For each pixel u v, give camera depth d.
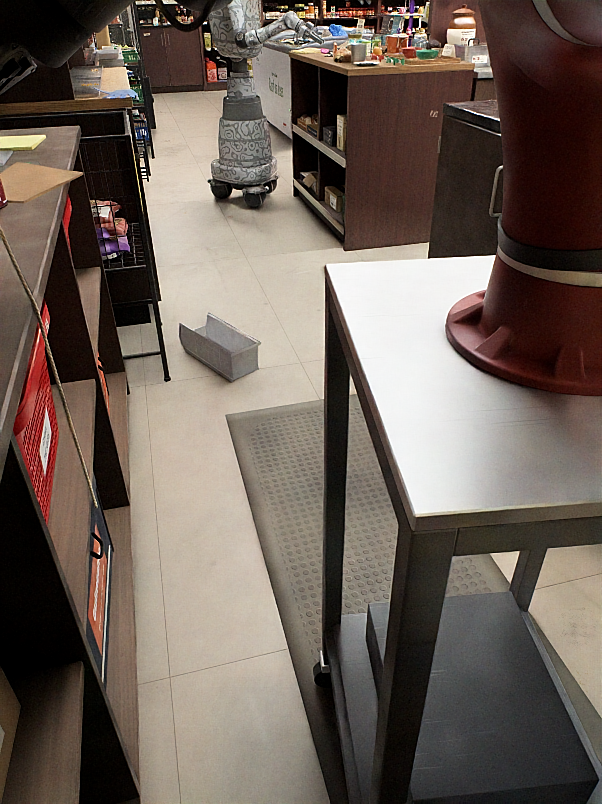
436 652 0.953
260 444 1.923
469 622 0.997
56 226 0.970
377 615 1.011
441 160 1.988
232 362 2.201
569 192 0.457
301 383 2.229
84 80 2.618
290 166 5.074
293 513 1.664
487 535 0.406
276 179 4.286
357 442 1.922
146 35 8.666
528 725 0.855
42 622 0.716
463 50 3.152
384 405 0.491
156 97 8.801
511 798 0.801
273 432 1.975
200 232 3.688
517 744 0.834
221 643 1.337
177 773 1.115
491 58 0.455
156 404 2.131
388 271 0.727
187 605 1.423
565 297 0.492
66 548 0.929
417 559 0.411
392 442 0.450
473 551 0.414
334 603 1.081
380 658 0.947
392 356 0.557
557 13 0.345
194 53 8.935
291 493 1.731
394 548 1.552
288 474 1.800
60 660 0.761
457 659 0.942
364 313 0.633
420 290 0.679
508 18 0.389
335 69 3.022
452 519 0.392
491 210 1.686
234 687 1.252
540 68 0.415
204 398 2.157
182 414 2.077
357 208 3.245
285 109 5.786
